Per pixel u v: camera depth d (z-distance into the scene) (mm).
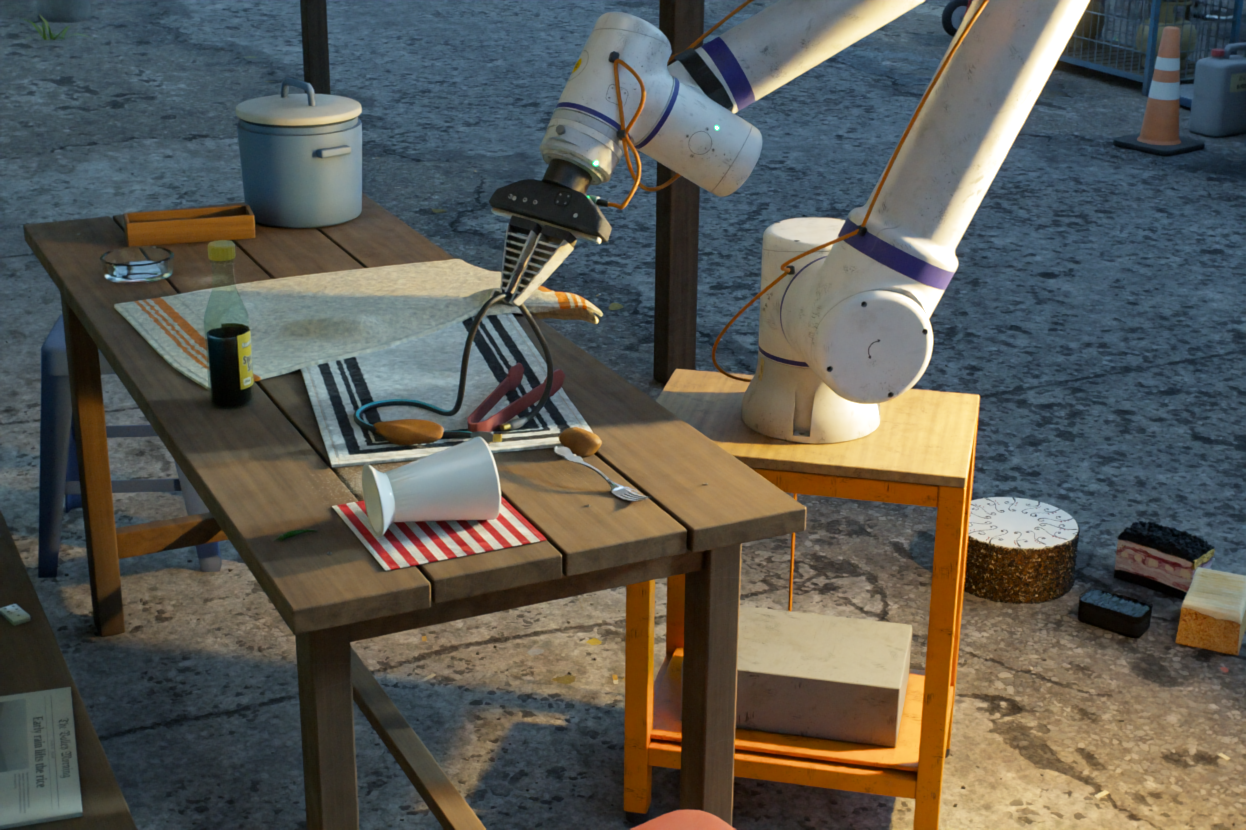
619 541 2012
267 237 3121
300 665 2013
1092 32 8808
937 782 2677
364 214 3269
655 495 2130
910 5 2449
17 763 2121
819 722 2754
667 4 4310
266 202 3161
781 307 2530
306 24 6914
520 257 2236
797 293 2487
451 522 2047
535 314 2932
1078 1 2320
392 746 2616
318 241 3103
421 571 1949
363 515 2061
